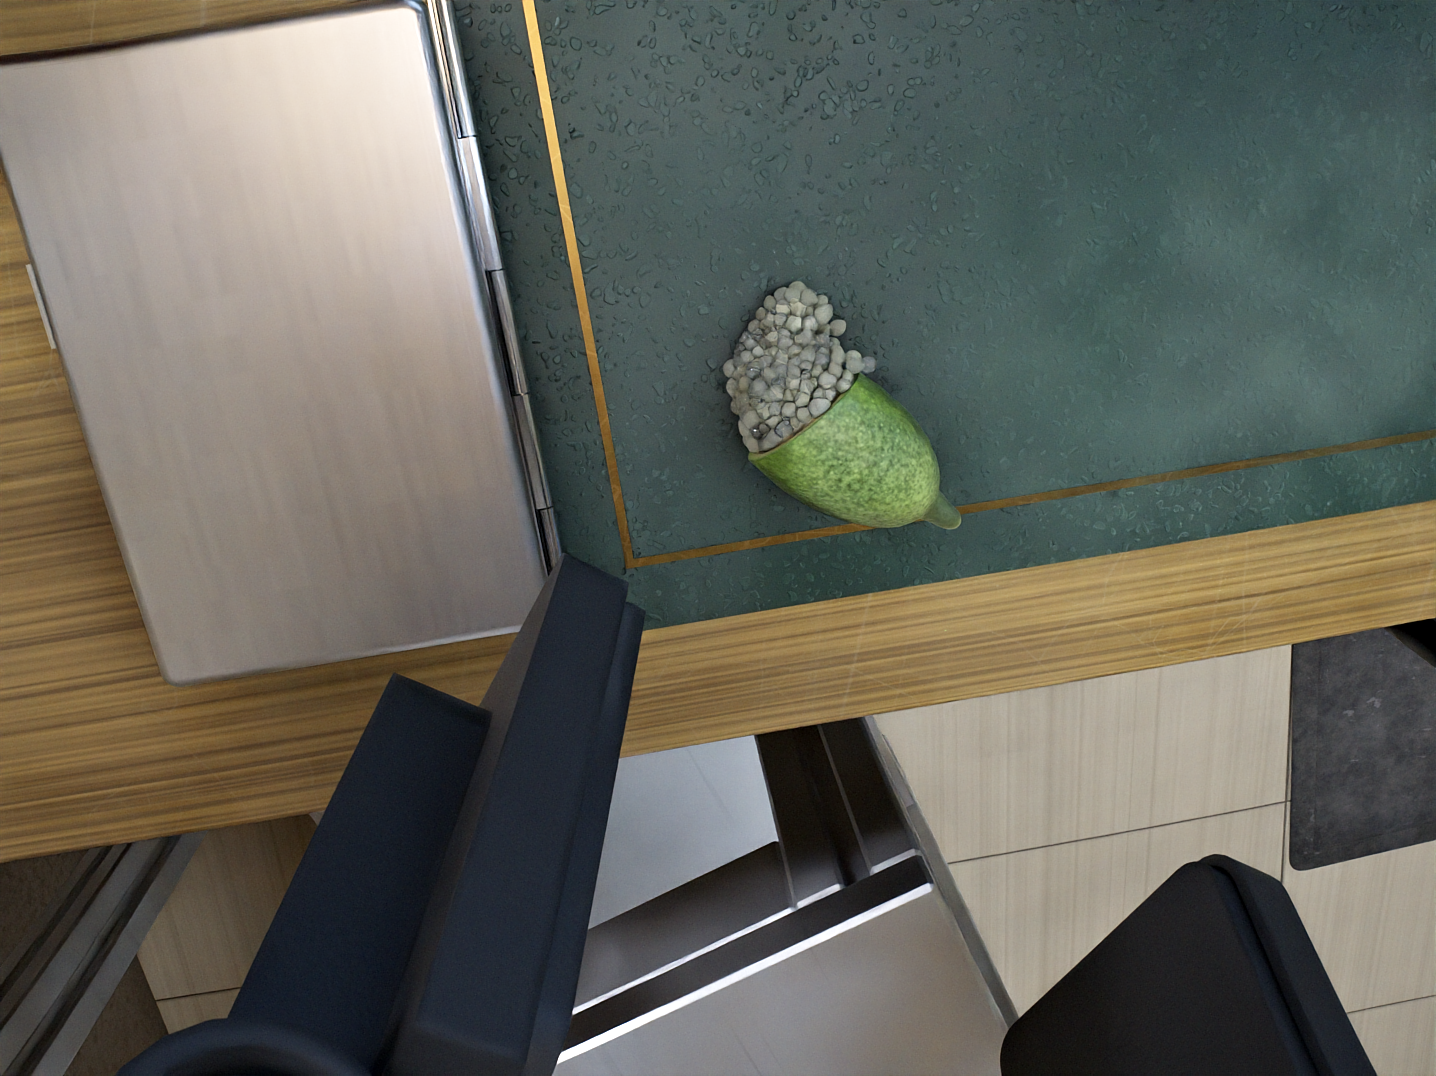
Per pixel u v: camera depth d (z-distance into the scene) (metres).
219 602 0.170
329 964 0.054
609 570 0.187
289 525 0.167
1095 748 1.104
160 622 0.170
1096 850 1.144
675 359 0.176
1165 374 0.185
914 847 0.317
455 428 0.165
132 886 0.610
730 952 0.313
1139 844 1.148
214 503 0.165
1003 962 1.179
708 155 0.167
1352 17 0.170
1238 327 0.184
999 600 0.196
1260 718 1.113
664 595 0.189
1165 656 0.203
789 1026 0.311
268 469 0.164
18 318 0.164
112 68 0.144
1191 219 0.177
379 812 0.062
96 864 0.615
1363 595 0.203
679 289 0.173
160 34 0.145
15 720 0.185
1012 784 1.108
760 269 0.173
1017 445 0.187
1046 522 0.192
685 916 0.339
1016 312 0.179
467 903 0.051
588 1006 0.324
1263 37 0.169
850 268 0.174
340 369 0.160
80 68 0.144
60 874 0.968
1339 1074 0.073
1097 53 0.168
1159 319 0.182
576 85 0.162
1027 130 0.170
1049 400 0.185
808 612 0.193
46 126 0.146
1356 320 0.186
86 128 0.146
